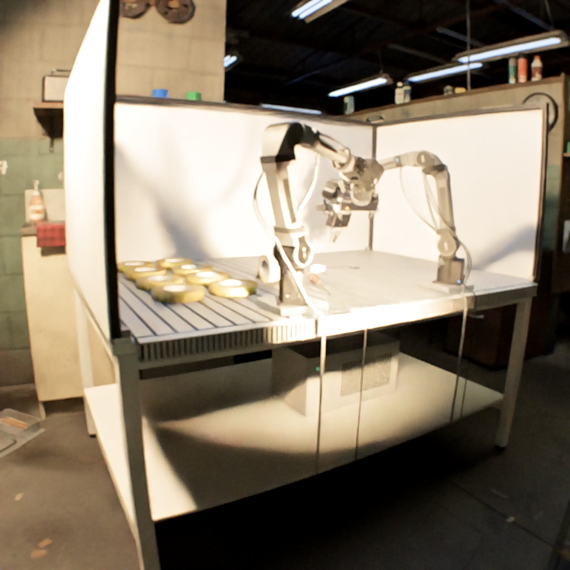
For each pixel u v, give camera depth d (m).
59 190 2.194
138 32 2.227
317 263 1.913
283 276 1.086
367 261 2.023
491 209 1.776
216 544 1.246
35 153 2.109
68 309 1.882
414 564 1.160
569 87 2.518
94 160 0.876
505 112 1.658
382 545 1.247
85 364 1.745
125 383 0.898
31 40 1.978
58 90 1.943
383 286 1.450
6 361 2.209
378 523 1.349
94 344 1.963
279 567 1.161
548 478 1.525
